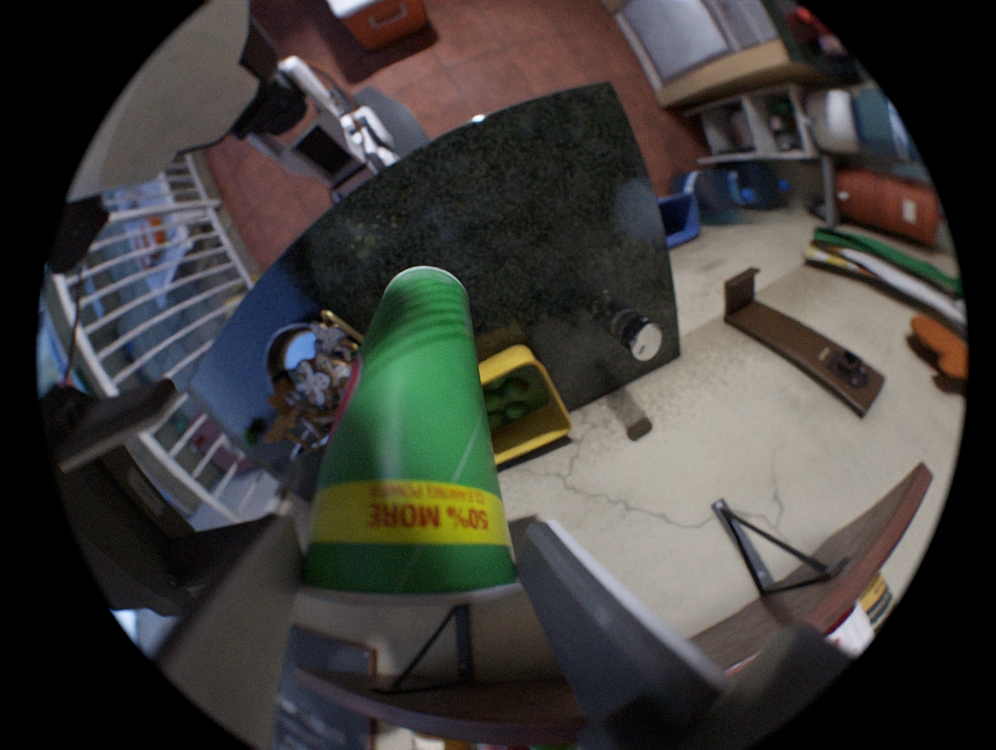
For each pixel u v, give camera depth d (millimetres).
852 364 194
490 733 51
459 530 51
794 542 140
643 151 967
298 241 300
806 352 287
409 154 269
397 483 54
